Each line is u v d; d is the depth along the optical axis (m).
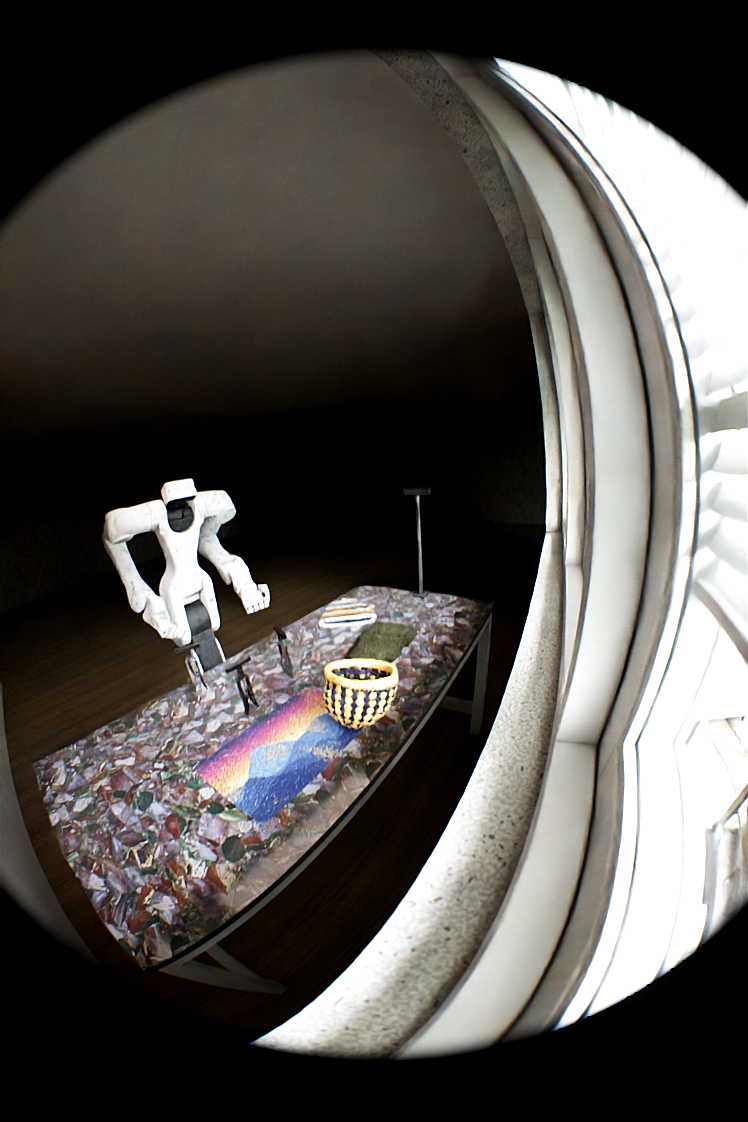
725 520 0.110
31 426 2.039
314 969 0.409
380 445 9.094
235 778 0.600
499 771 0.274
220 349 2.208
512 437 7.388
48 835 0.529
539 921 0.087
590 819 0.164
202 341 1.954
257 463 9.485
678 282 0.084
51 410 1.970
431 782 1.396
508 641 2.681
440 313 2.003
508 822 0.211
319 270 1.336
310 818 0.513
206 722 0.789
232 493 8.795
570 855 0.131
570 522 0.717
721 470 0.101
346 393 4.644
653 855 0.074
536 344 1.124
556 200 0.127
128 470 5.978
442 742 1.674
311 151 0.446
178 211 0.570
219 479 8.354
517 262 0.711
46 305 0.641
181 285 1.133
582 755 0.223
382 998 0.054
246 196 0.626
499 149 0.220
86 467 5.012
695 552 0.129
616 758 0.167
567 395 0.642
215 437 7.155
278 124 0.273
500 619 3.095
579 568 0.705
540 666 0.442
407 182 0.661
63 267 0.487
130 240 0.601
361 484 9.679
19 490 3.594
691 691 0.138
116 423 3.464
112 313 1.089
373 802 1.297
